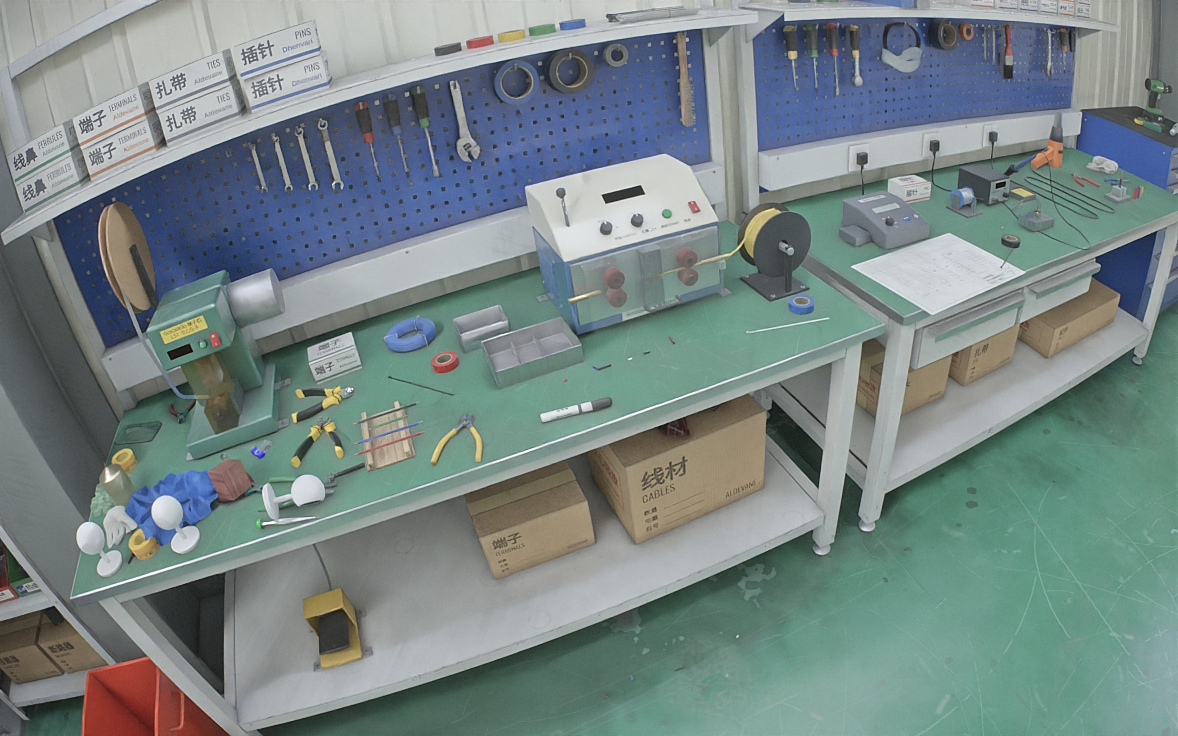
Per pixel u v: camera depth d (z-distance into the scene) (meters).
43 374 1.348
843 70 1.885
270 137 1.399
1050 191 2.034
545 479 1.826
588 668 1.733
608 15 1.473
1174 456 1.952
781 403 2.289
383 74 1.254
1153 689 1.280
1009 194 2.020
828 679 1.601
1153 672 1.322
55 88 1.104
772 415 2.510
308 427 1.391
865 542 1.958
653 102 1.732
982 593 1.717
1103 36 2.286
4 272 1.203
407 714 1.645
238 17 1.256
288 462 1.298
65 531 1.211
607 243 1.458
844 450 1.699
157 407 1.545
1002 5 1.761
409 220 1.653
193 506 1.186
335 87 1.241
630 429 1.369
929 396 2.131
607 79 1.652
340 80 1.336
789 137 1.994
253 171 1.422
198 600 1.955
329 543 1.943
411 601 1.739
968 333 1.673
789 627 1.757
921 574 1.821
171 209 1.373
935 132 2.059
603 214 1.482
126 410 1.552
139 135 1.113
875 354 2.111
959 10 1.648
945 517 1.979
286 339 1.734
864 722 1.476
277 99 1.219
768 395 2.366
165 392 1.603
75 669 1.573
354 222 1.596
